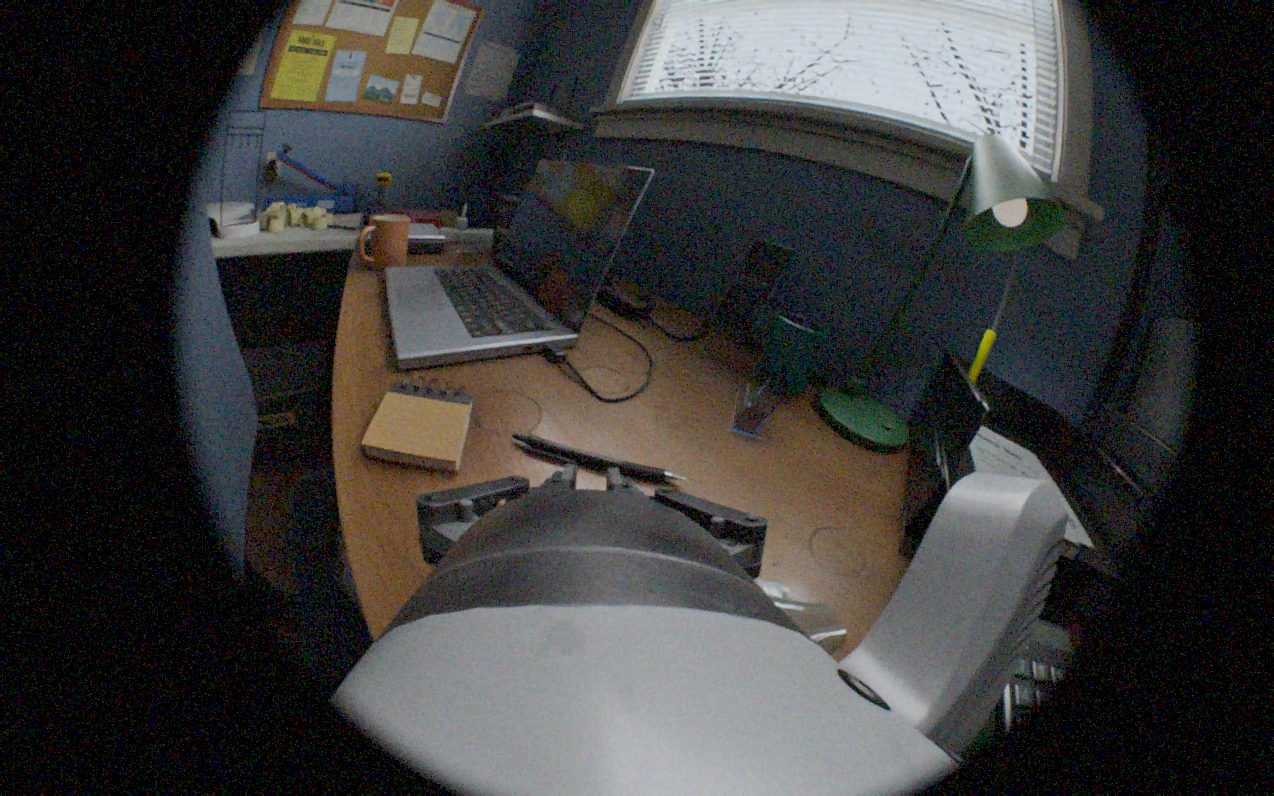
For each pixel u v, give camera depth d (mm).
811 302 601
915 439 385
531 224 534
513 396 288
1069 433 245
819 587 173
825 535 224
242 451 128
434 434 188
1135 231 186
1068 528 130
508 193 1355
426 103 938
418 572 108
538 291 482
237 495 95
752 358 571
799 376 451
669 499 135
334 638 121
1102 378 244
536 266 498
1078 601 181
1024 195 195
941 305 453
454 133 1120
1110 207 217
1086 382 276
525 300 474
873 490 291
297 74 420
